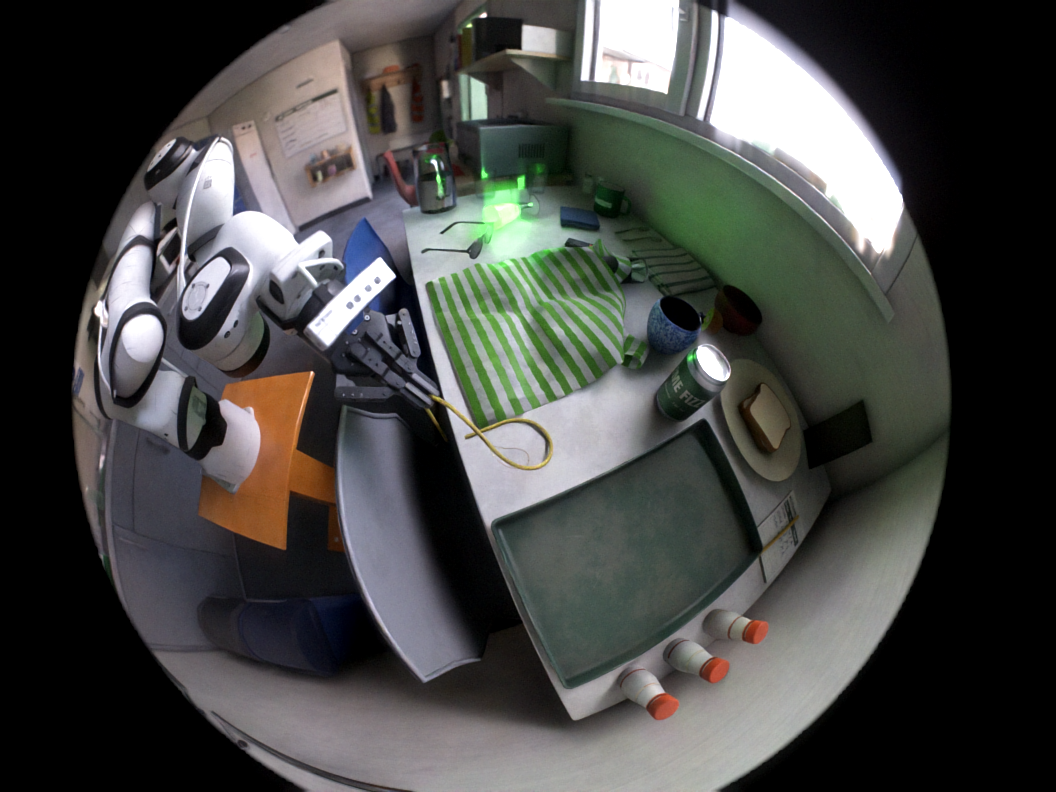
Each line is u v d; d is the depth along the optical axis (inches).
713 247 19.37
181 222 3.74
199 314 4.93
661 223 24.28
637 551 11.28
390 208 86.61
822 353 11.69
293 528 35.31
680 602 9.78
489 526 12.13
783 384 16.15
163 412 6.13
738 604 9.17
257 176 44.88
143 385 4.50
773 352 17.05
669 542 11.37
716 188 15.23
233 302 6.16
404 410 46.31
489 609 16.60
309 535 35.17
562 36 11.84
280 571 31.08
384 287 8.26
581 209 25.15
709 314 17.16
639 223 26.08
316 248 6.70
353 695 11.96
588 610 10.05
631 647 8.85
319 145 57.20
